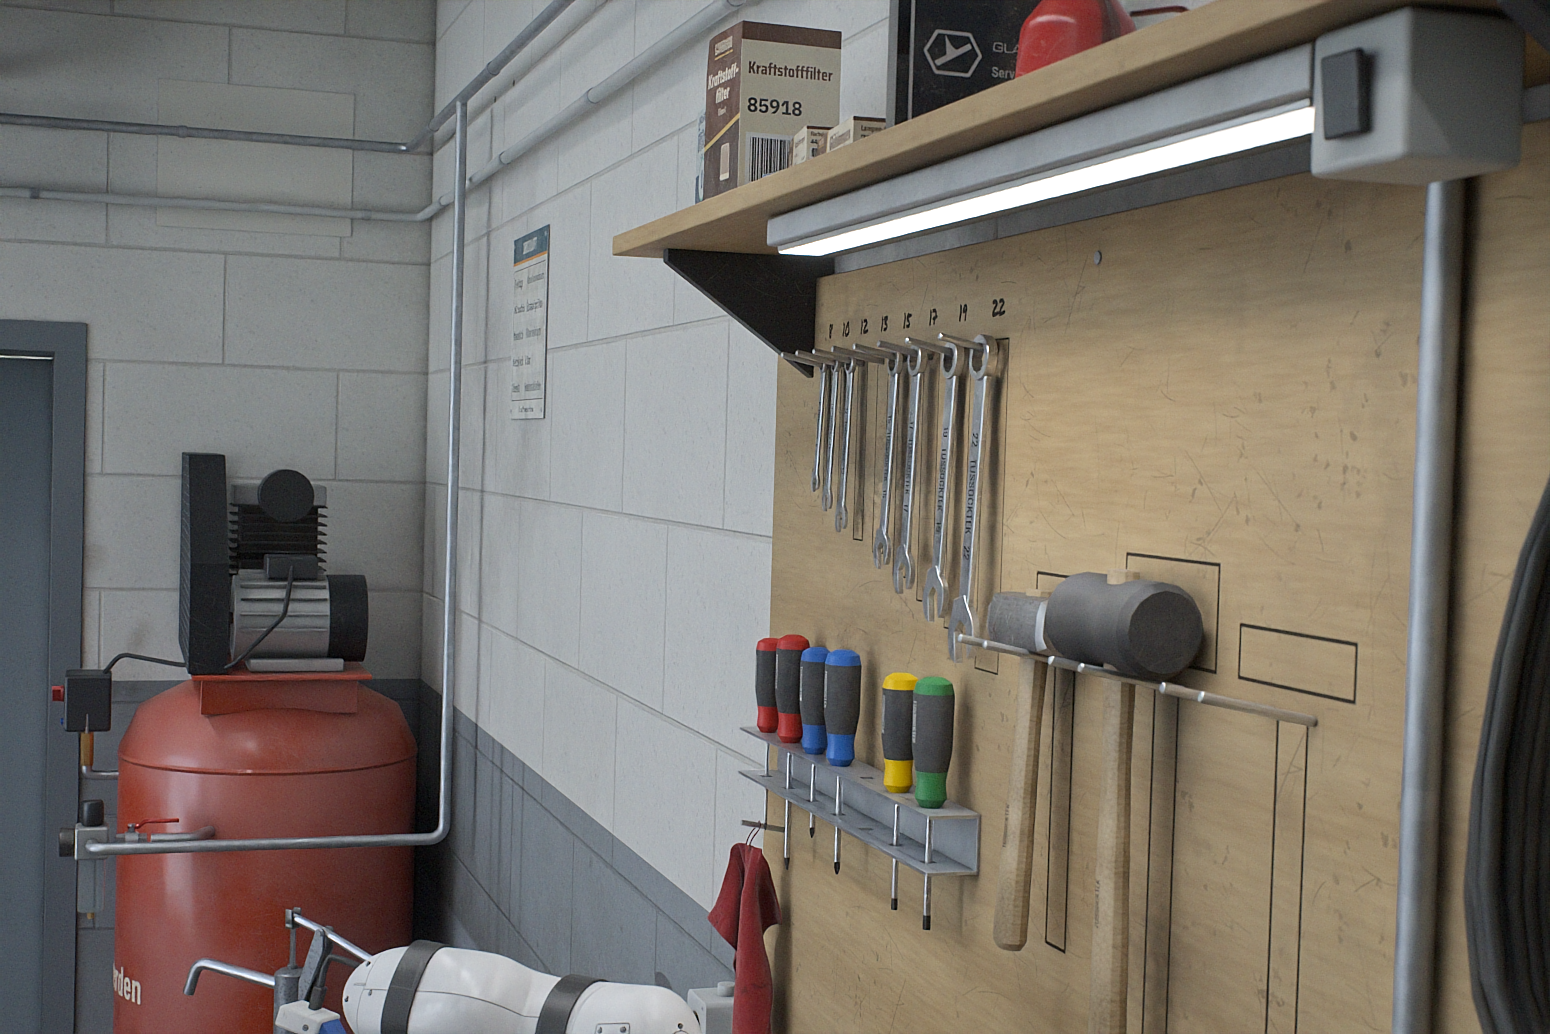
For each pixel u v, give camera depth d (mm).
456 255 3869
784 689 1966
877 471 1844
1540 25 781
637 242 1959
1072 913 1456
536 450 3431
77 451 4408
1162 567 1340
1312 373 1176
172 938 3952
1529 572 910
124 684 4466
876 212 1430
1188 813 1302
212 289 4488
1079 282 1463
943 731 1625
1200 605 1292
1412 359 1086
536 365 3423
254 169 4503
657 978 2618
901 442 1789
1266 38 920
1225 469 1266
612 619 2888
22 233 4362
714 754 2389
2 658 4706
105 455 4434
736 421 2328
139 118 4426
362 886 4040
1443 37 840
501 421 3747
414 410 4637
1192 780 1298
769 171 1777
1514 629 918
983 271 1626
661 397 2650
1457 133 844
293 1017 1560
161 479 4472
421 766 4632
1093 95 1076
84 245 4402
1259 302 1232
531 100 3525
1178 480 1322
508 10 3751
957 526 1667
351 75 4561
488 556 3852
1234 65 984
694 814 2466
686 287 2543
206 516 3972
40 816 4746
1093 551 1435
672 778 2565
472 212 4095
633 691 2765
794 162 1711
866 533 1868
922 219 1399
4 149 4344
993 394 1603
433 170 4615
